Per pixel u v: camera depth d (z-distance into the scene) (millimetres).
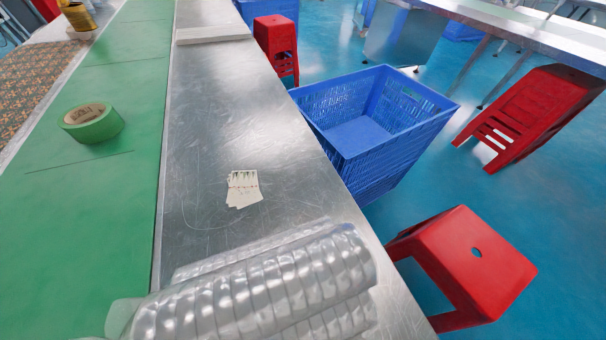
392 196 1267
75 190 361
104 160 408
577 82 997
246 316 157
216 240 315
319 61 2499
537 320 872
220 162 418
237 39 862
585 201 1288
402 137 705
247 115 522
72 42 794
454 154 1527
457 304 583
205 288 168
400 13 1824
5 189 357
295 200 366
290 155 437
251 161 422
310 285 171
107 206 343
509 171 1435
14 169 386
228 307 157
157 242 309
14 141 437
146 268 284
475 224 676
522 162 1497
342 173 639
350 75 931
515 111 1216
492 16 1293
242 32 865
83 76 622
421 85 885
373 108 1183
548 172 1441
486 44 1263
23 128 464
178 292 170
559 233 1140
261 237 321
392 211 1199
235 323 155
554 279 982
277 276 172
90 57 708
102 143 439
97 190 363
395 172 1018
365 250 189
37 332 235
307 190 381
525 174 1421
